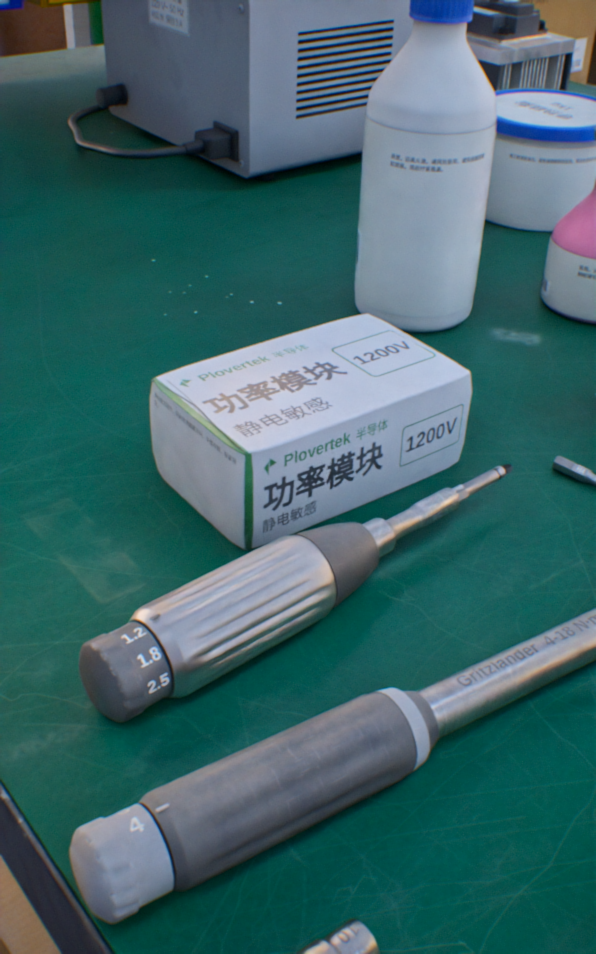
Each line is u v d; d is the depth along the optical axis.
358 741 0.323
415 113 0.551
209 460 0.439
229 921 0.302
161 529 0.456
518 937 0.301
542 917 0.306
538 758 0.356
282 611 0.379
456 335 0.621
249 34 0.754
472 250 0.603
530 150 0.733
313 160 0.844
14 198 0.792
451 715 0.347
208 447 0.437
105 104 0.910
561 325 0.636
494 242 0.746
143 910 0.304
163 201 0.796
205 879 0.300
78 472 0.490
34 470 0.491
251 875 0.315
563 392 0.567
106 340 0.603
